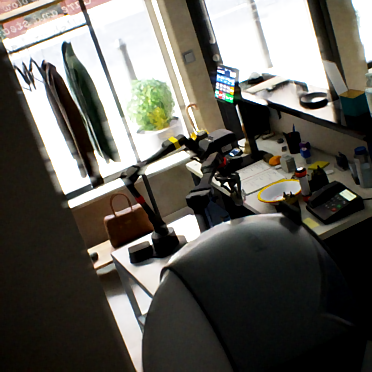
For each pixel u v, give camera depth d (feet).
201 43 17.859
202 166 11.360
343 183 11.728
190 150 12.890
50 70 15.135
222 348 3.497
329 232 10.561
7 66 5.051
